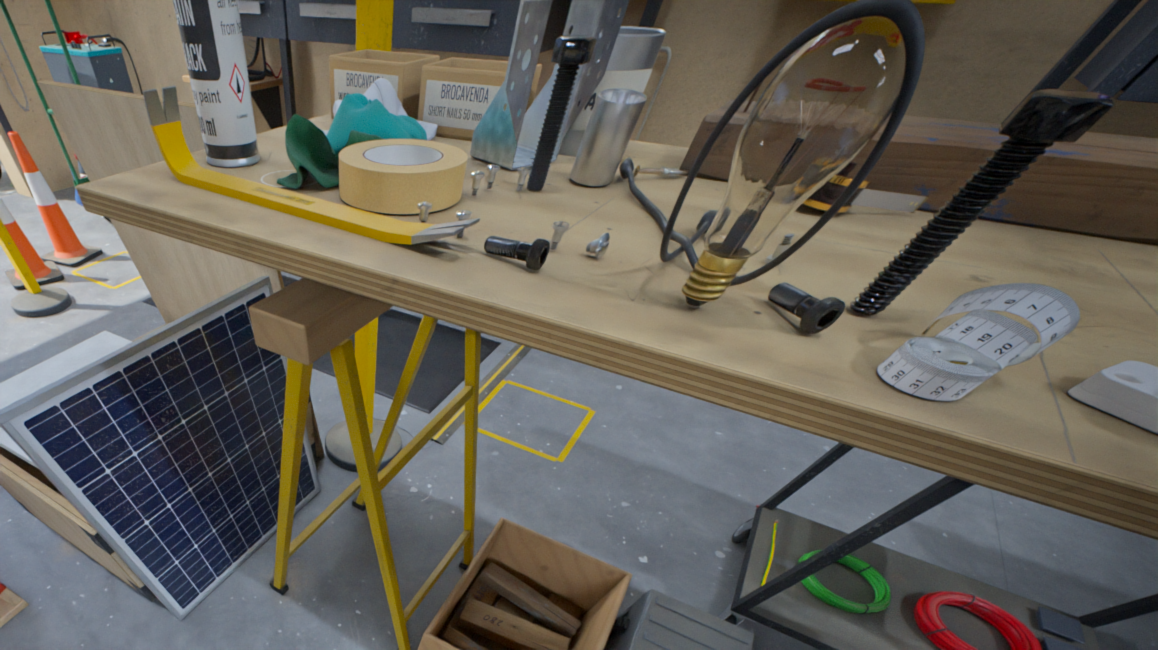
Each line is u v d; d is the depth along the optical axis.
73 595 1.063
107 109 0.748
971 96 1.153
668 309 0.252
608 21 0.354
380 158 0.368
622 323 0.242
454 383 1.575
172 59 2.264
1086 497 0.178
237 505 1.008
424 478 1.295
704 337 0.233
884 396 0.202
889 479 1.286
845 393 0.203
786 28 1.234
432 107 0.473
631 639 0.781
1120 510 0.176
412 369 0.784
